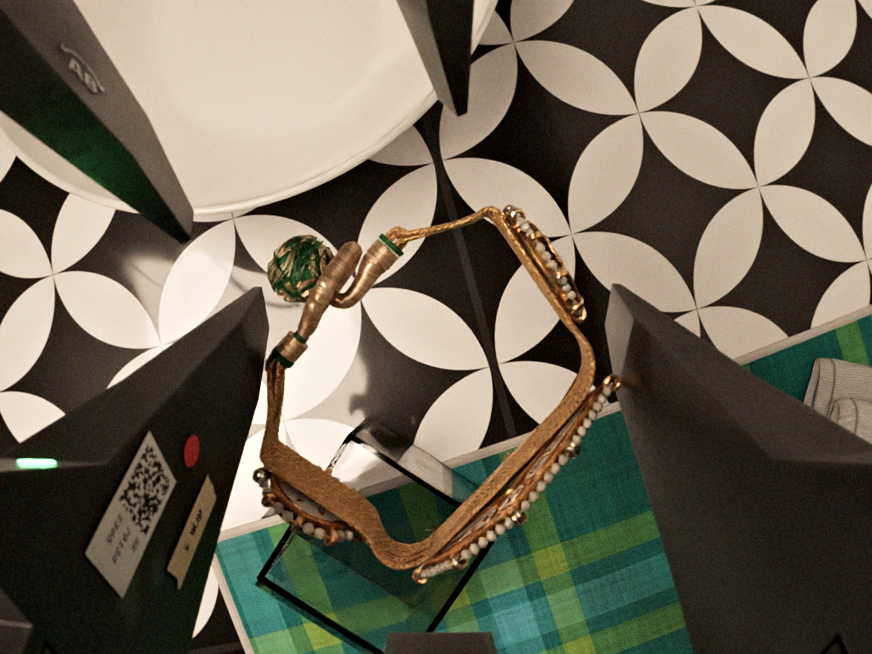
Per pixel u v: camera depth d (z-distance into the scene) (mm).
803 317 352
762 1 360
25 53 64
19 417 348
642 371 109
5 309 351
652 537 344
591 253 353
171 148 325
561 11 359
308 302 119
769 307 352
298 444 348
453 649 56
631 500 345
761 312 352
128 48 338
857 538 59
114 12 331
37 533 61
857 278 353
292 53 348
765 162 356
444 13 79
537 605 342
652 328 106
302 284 122
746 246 354
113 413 84
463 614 342
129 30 338
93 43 84
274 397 122
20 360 350
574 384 125
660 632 342
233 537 343
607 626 342
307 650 341
